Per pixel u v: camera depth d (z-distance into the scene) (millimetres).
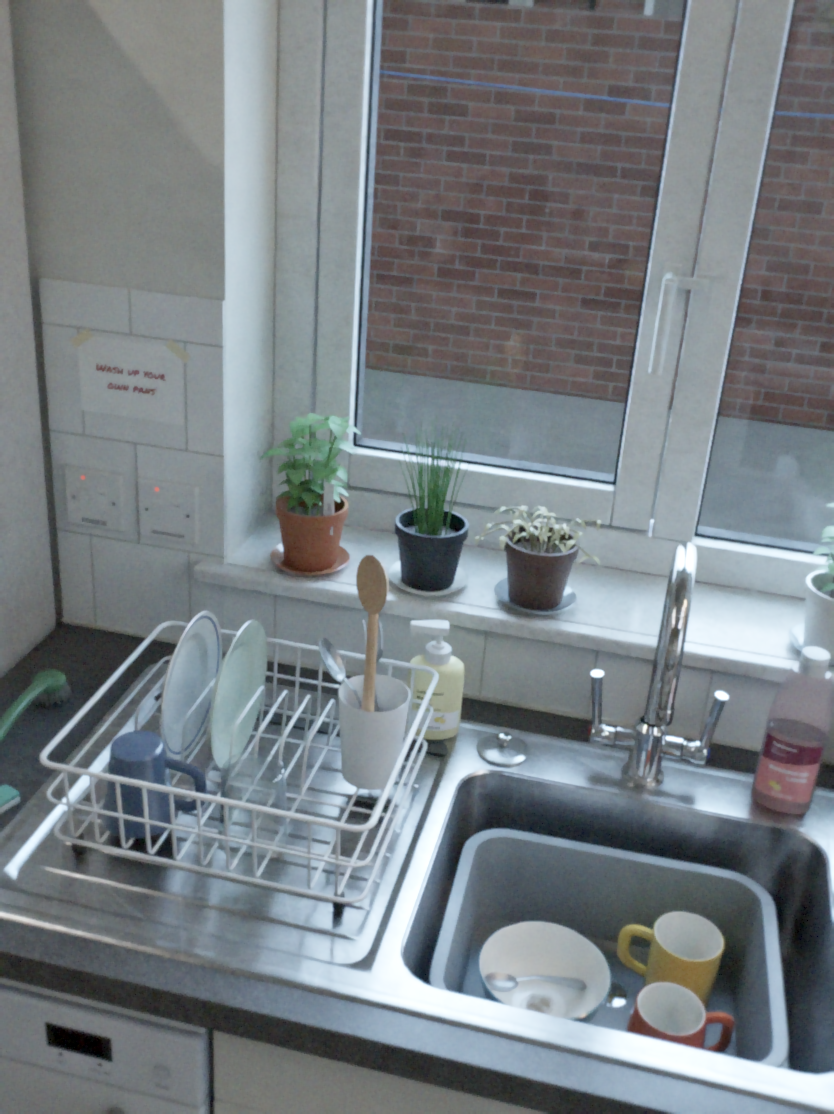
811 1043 1251
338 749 1469
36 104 1441
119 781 1219
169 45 1374
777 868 1433
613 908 1441
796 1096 1059
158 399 1557
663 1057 1091
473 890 1418
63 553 1697
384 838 1356
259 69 1475
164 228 1467
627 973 1411
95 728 1501
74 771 1228
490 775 1480
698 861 1456
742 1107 1049
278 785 1379
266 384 1691
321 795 1420
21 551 1600
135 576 1684
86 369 1564
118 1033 1202
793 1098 1057
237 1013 1116
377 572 1282
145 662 1659
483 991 1371
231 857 1309
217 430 1557
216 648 1476
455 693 1503
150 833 1293
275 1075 1195
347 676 1660
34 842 1306
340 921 1231
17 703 1483
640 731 1444
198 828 1226
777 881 1439
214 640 1465
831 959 1248
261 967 1156
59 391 1589
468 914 1388
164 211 1458
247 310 1569
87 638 1708
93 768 1431
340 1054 1106
